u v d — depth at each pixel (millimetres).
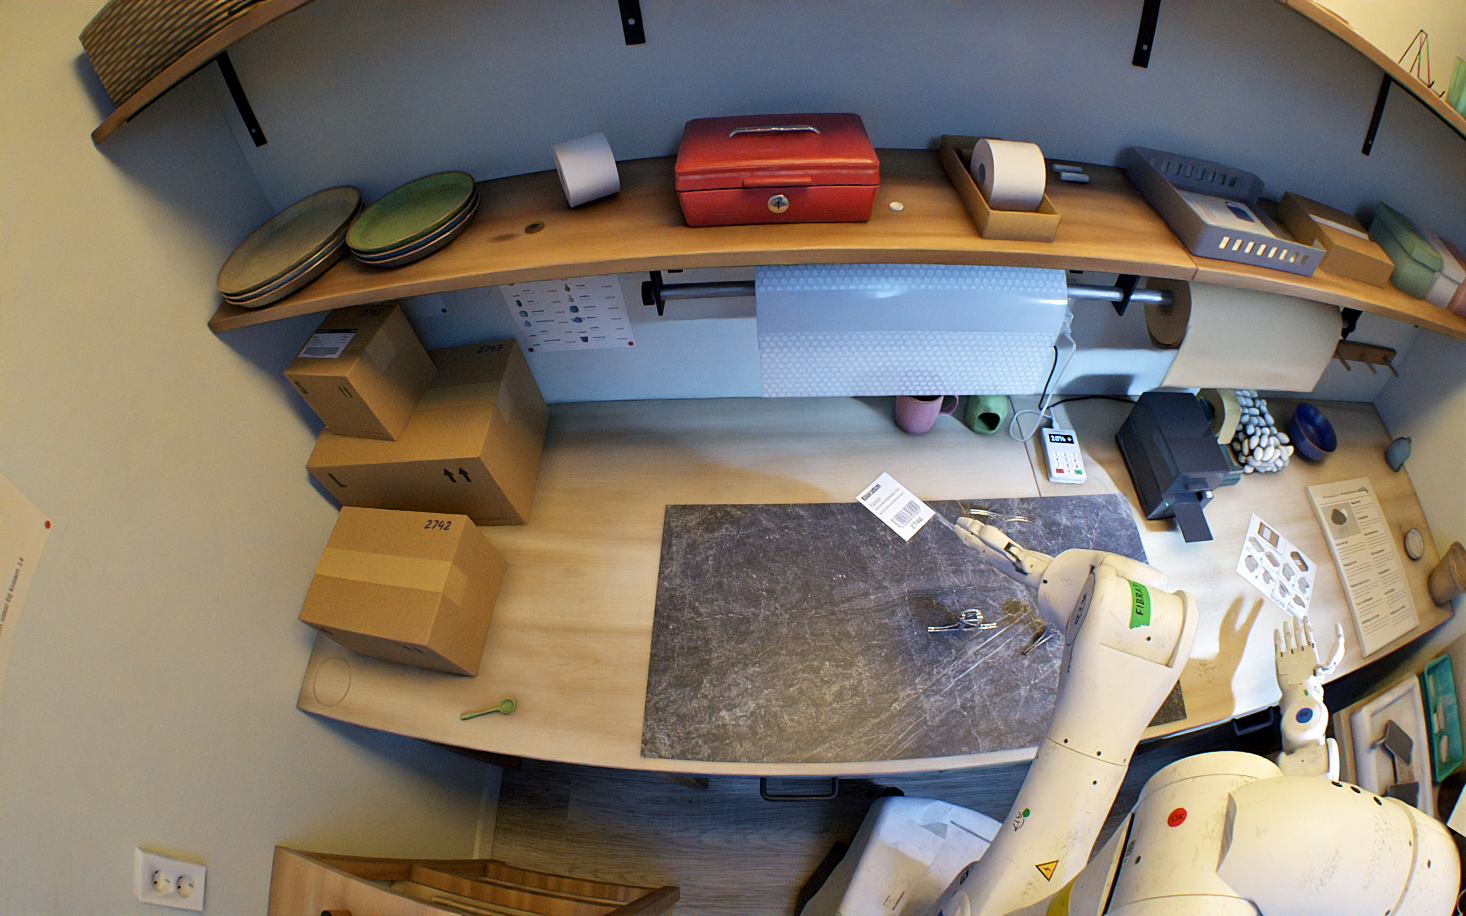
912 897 997
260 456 776
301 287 648
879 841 1029
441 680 817
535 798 1464
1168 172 610
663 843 1370
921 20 547
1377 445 840
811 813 1387
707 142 564
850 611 832
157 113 473
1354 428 883
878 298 663
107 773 380
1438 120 305
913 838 1022
